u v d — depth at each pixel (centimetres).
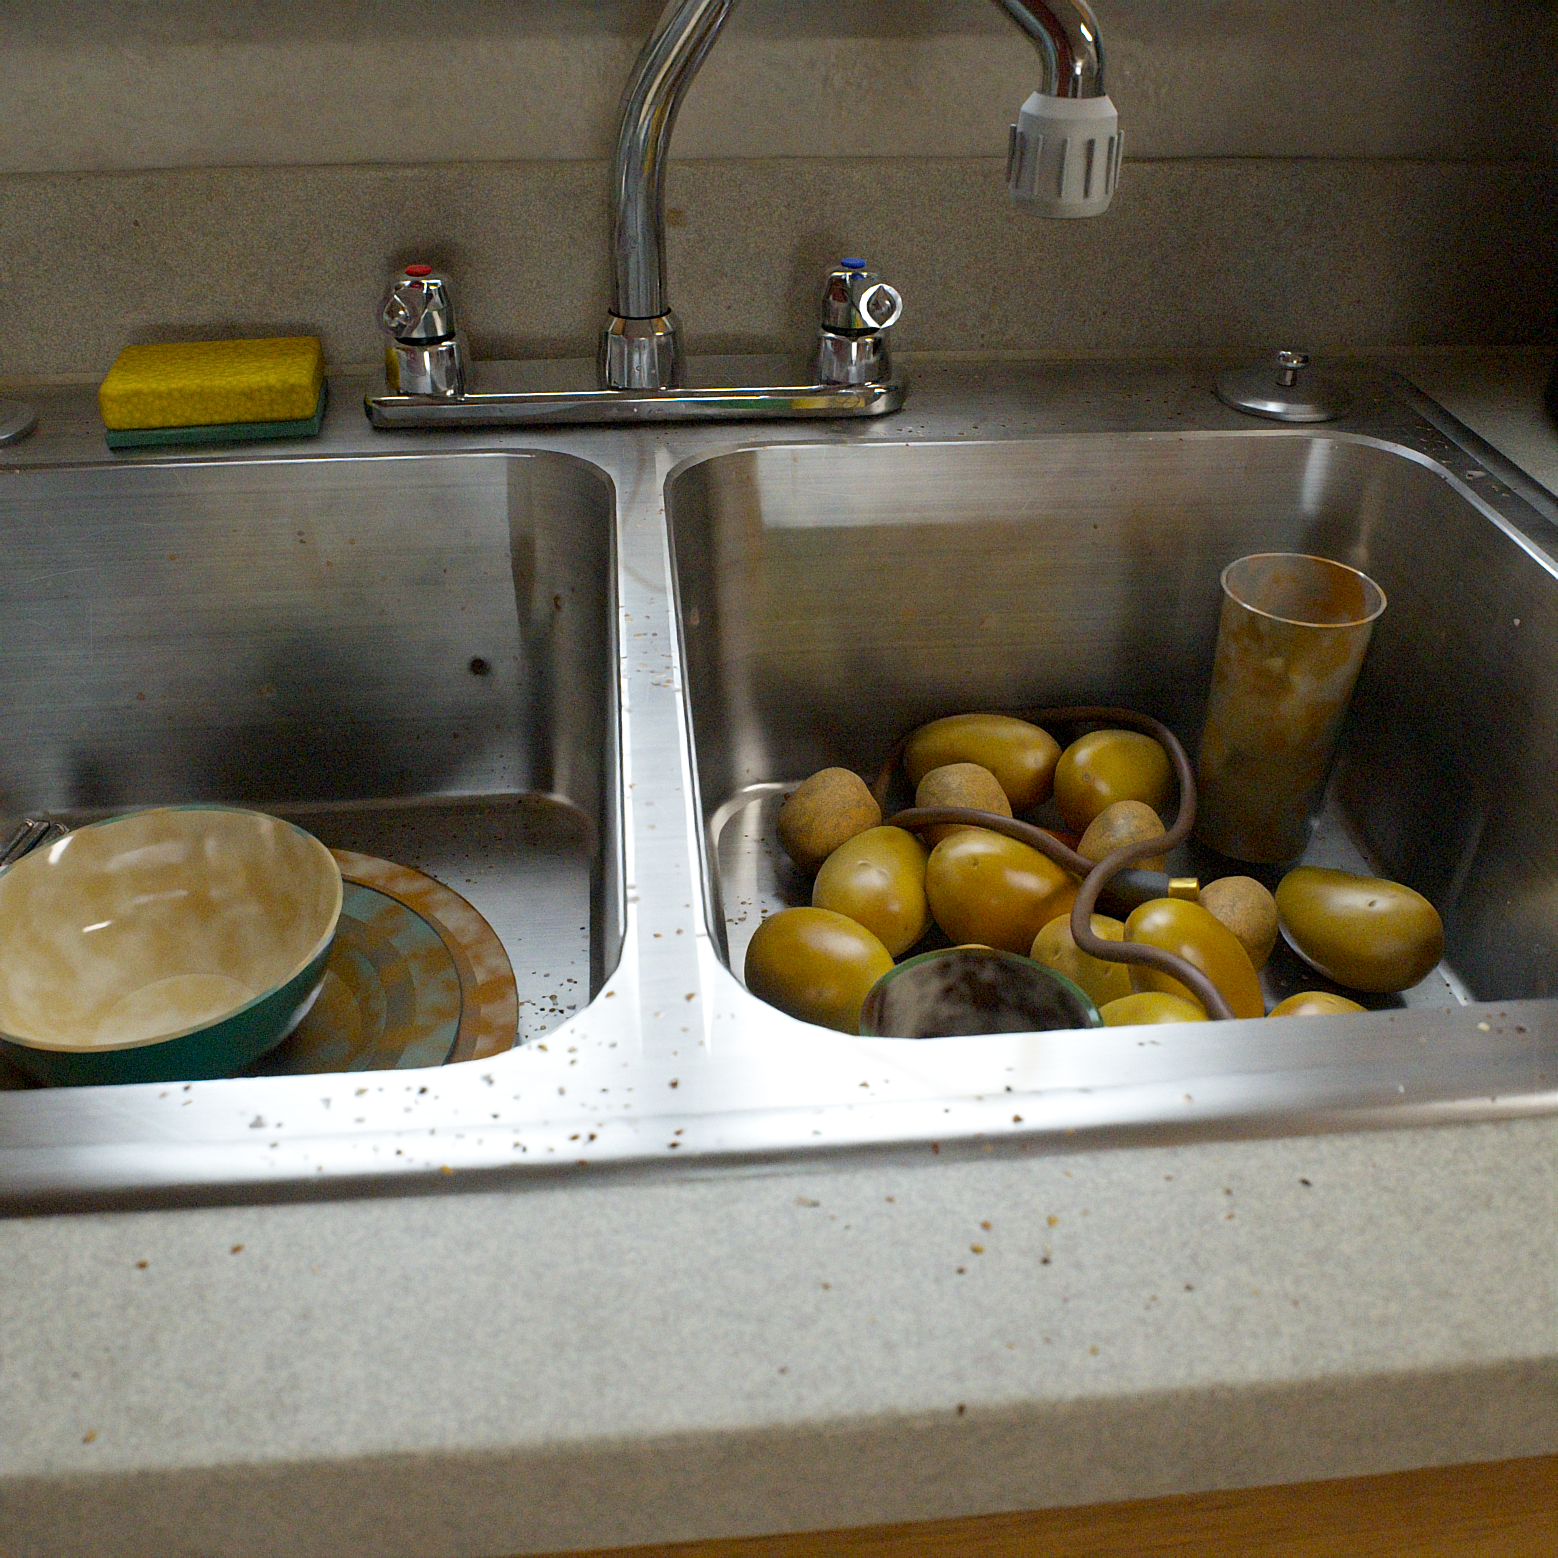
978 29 74.3
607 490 66.5
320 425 71.6
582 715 74.5
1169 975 53.5
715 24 61.3
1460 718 67.6
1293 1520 37.2
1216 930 56.8
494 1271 32.2
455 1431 29.0
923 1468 30.3
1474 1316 31.4
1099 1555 37.2
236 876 64.9
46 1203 33.1
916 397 75.6
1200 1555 37.7
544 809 77.4
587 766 75.5
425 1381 29.9
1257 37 75.7
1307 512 74.7
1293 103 77.7
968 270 78.8
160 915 64.7
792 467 71.1
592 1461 29.1
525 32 72.4
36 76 71.1
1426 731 70.3
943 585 74.9
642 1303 31.6
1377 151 79.5
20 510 68.4
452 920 66.9
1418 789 71.0
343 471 69.1
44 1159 34.0
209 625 72.1
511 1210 33.5
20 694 72.8
